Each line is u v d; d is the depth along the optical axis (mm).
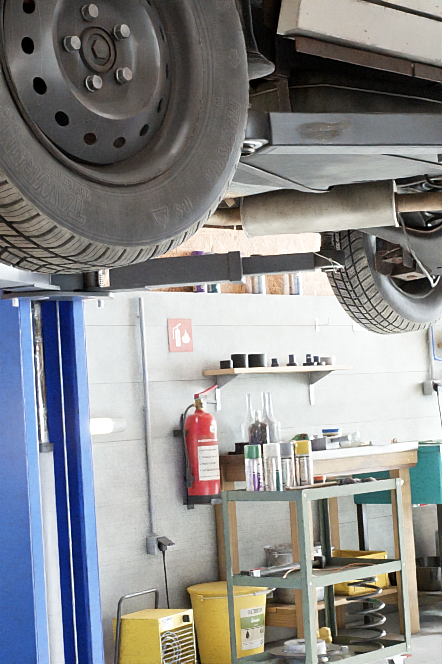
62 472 5191
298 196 4299
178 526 6449
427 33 2685
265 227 4341
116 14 2192
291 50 3012
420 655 6237
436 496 6857
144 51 2213
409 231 4963
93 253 2086
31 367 4920
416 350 7882
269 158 3192
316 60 3070
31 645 4854
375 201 4256
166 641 5909
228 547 5467
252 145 2531
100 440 6153
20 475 4892
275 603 6542
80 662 5128
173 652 5711
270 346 7003
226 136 2294
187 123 2261
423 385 7895
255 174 3377
